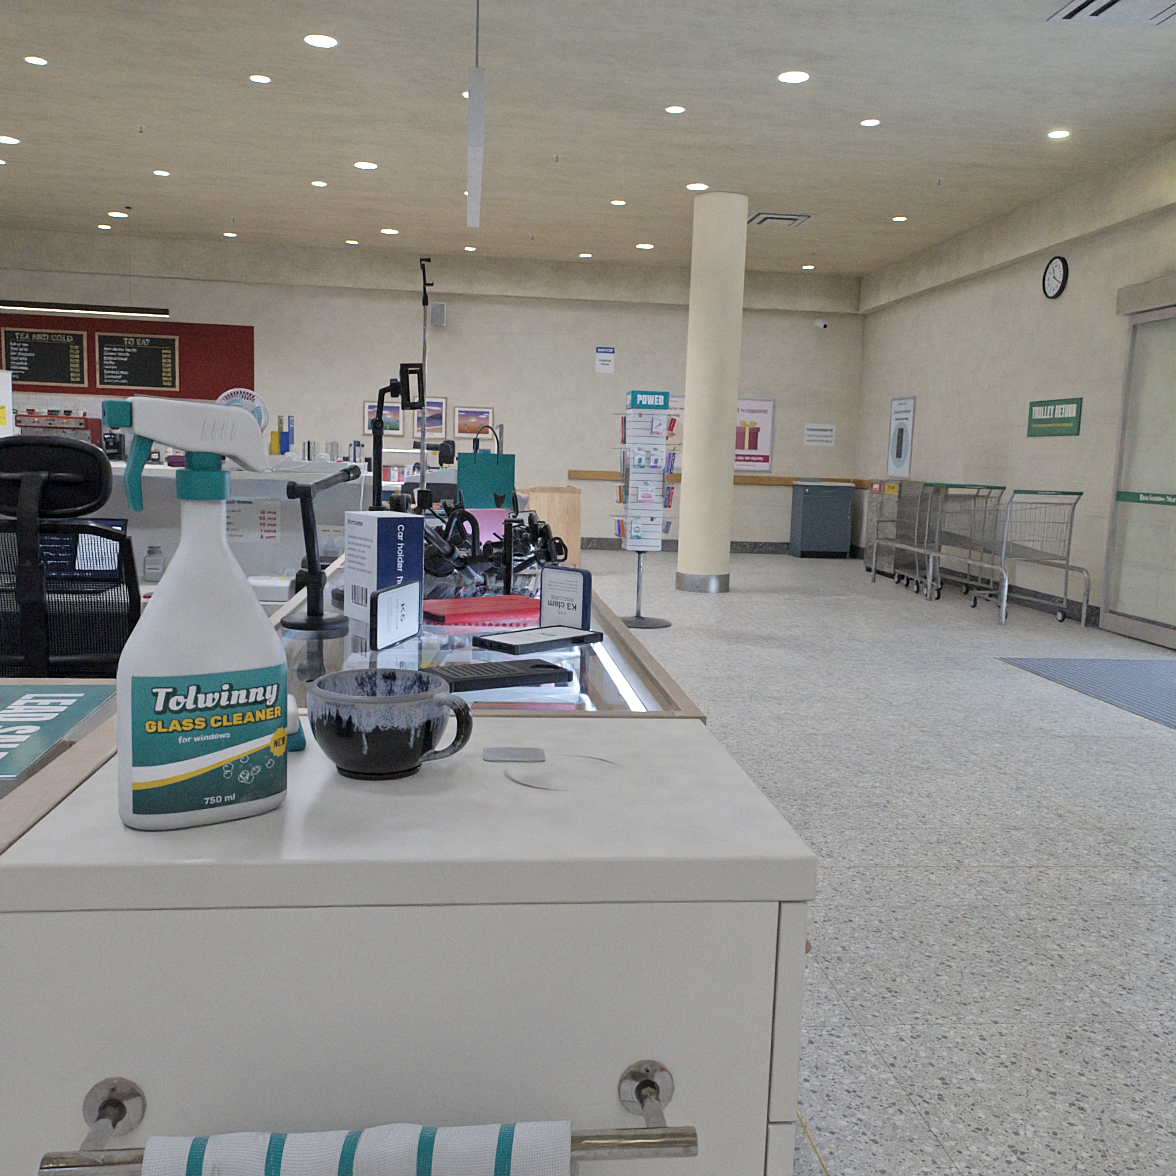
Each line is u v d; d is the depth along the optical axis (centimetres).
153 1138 60.0
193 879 63.8
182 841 66.7
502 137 776.0
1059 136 732.9
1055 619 859.5
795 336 1326.0
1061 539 845.5
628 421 750.5
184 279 1241.7
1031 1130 198.2
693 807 76.3
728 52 599.3
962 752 453.4
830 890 303.3
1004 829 359.6
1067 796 398.4
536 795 77.7
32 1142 64.8
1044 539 909.6
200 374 1255.8
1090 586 842.1
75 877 63.0
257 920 64.6
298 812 72.5
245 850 65.5
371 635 128.9
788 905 68.3
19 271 1223.3
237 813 70.3
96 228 1181.2
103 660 273.2
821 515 1308.3
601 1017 67.7
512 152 814.0
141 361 1244.9
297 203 1016.1
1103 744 475.4
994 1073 215.9
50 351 1233.4
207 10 568.9
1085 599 825.0
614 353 1305.0
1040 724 507.8
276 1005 65.4
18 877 62.7
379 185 933.0
